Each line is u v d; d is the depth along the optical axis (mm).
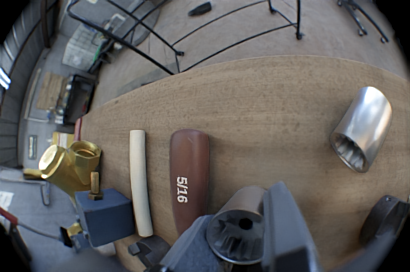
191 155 88
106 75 2746
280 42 864
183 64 1357
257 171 92
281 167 84
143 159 141
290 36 814
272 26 897
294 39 796
